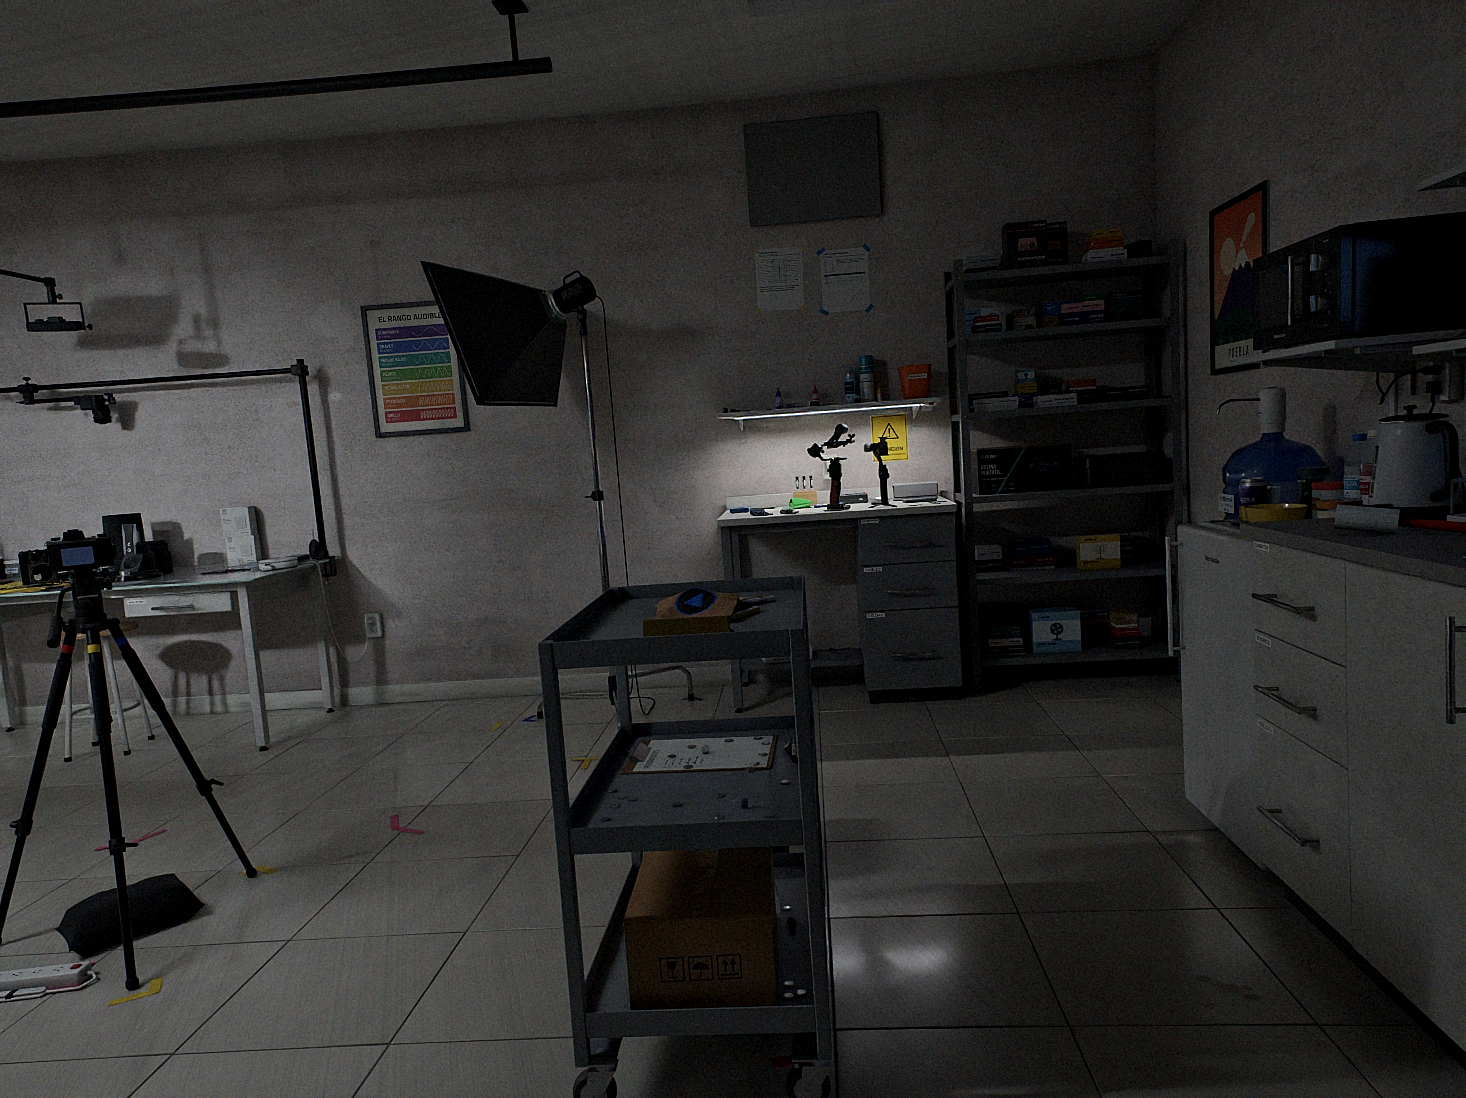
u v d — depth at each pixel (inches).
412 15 136.93
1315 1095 68.12
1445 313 90.77
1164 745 138.86
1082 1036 75.60
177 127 175.05
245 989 91.60
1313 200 123.34
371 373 187.95
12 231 190.47
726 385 184.17
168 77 153.45
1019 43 162.63
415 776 148.65
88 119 169.28
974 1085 70.89
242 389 190.78
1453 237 90.03
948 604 164.44
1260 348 106.86
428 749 162.01
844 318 181.30
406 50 148.14
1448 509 82.56
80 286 190.75
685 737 90.23
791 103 177.82
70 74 150.75
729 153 179.52
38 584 174.49
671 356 184.29
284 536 193.46
